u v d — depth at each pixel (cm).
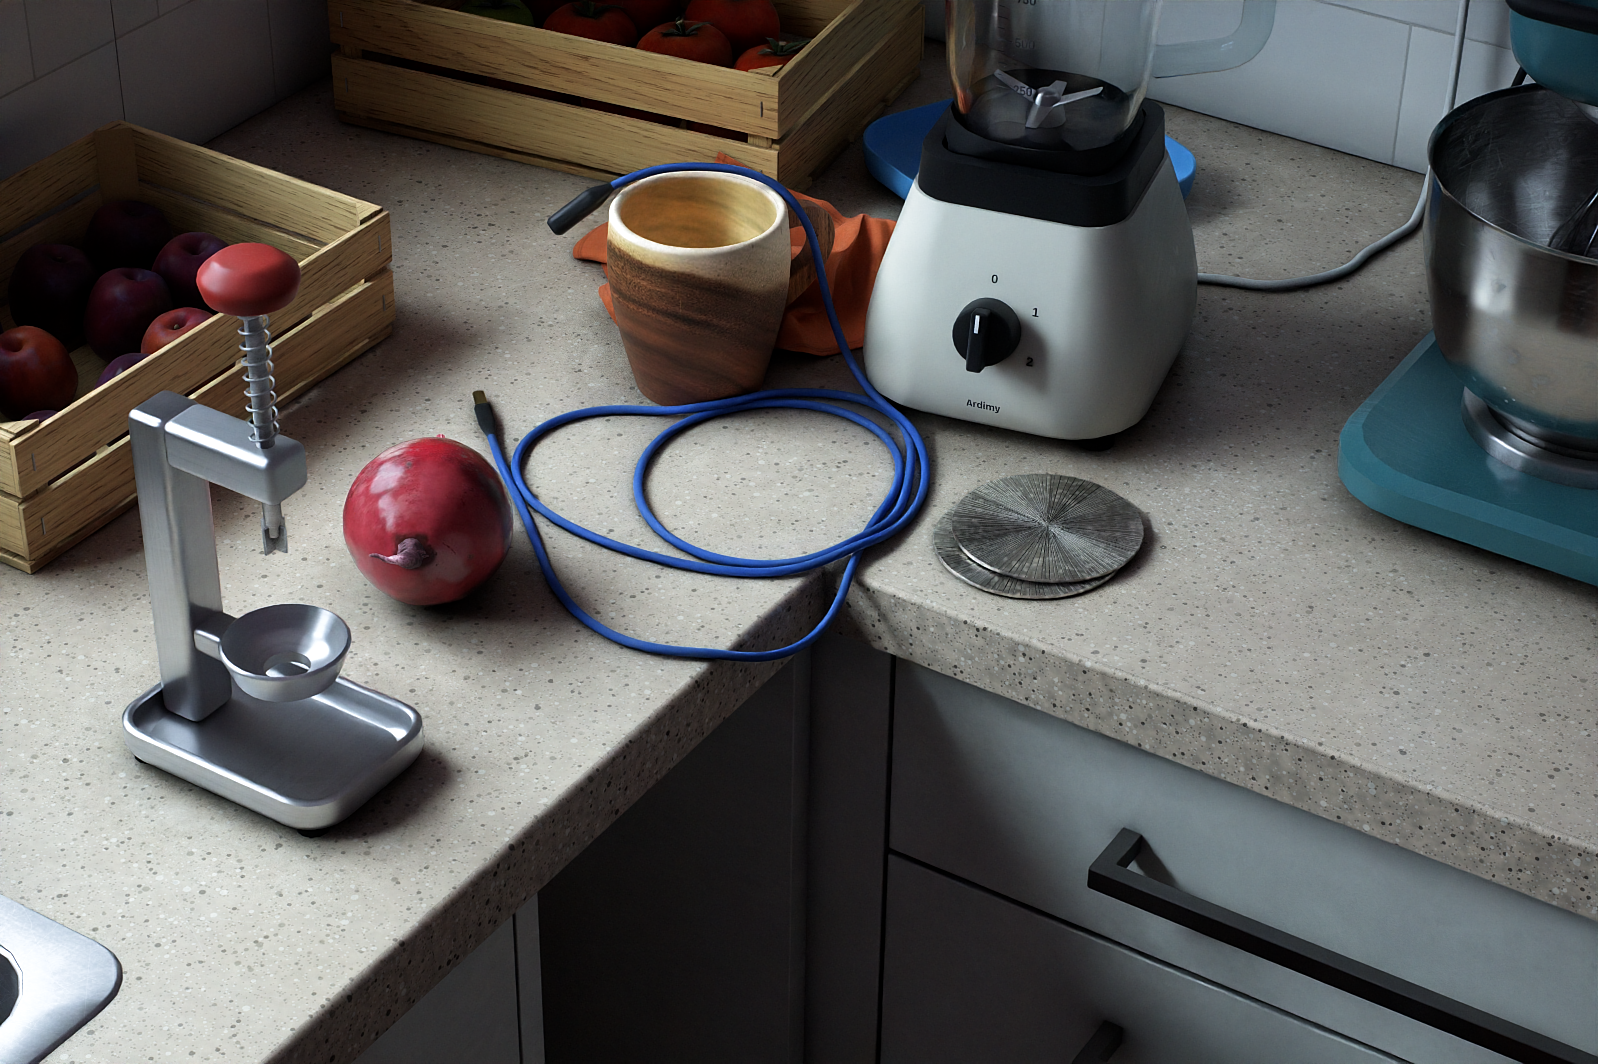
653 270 167.2
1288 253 189.8
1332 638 156.1
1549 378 155.8
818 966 179.1
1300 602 158.7
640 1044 188.8
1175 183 173.3
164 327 170.0
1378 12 195.0
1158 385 172.5
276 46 202.9
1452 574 161.0
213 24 196.8
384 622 156.0
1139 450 170.7
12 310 175.8
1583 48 146.8
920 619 158.9
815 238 173.1
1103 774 159.6
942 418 173.1
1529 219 170.2
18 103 183.8
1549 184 169.7
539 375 176.4
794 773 169.9
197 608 143.8
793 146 191.5
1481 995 152.9
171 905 137.7
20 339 168.4
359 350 177.6
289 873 139.7
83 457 159.1
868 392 172.9
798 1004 180.5
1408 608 158.4
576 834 146.5
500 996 148.9
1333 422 173.4
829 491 166.7
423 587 153.0
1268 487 167.7
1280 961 153.6
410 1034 142.6
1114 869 157.7
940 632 158.6
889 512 165.1
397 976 136.3
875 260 181.4
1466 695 152.3
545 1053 194.6
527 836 142.6
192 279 175.4
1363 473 163.4
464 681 152.0
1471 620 157.6
